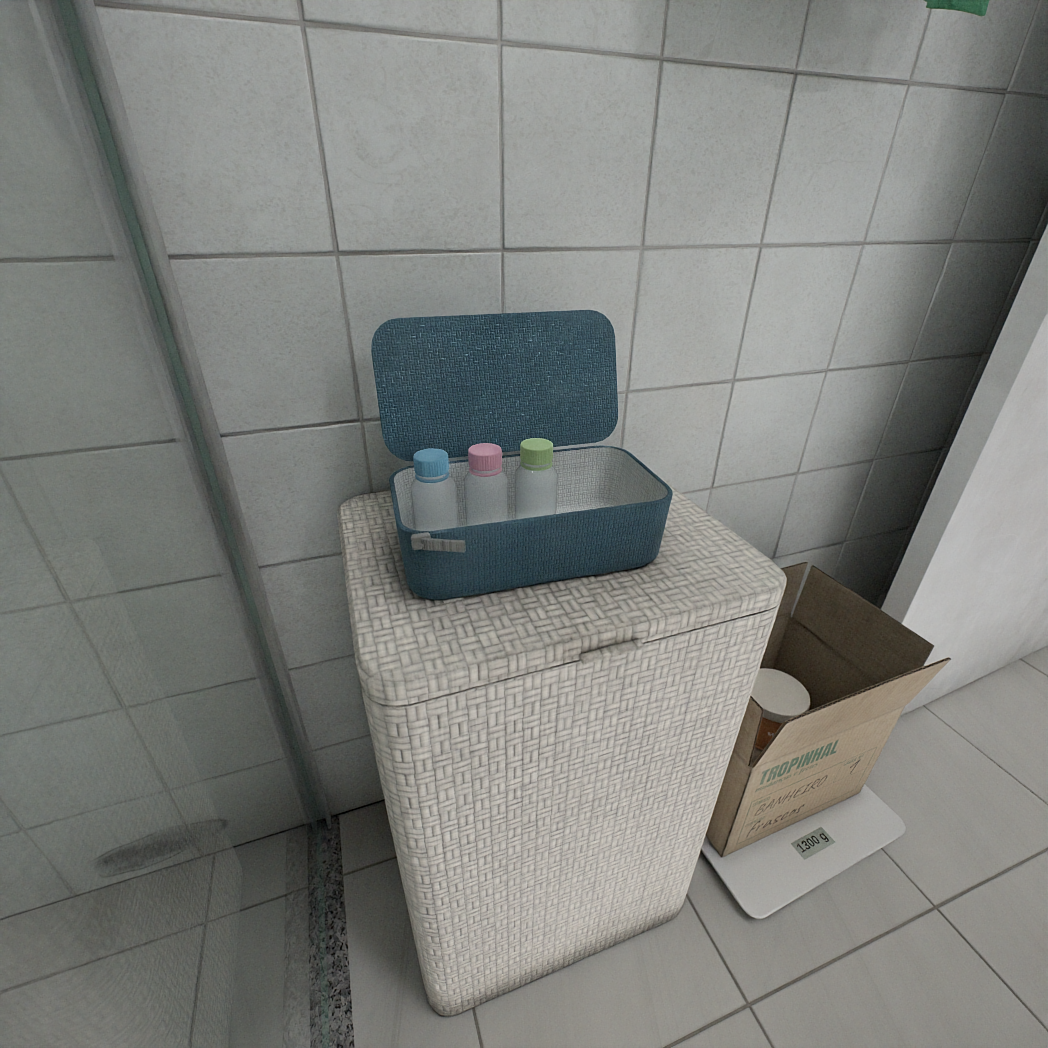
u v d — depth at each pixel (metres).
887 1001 0.629
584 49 0.464
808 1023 0.612
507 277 0.531
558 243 0.531
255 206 0.438
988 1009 0.623
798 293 0.653
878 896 0.725
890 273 0.686
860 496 0.883
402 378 0.458
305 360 0.505
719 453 0.734
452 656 0.361
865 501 0.890
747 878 0.722
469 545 0.388
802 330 0.682
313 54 0.406
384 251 0.486
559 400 0.497
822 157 0.581
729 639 0.439
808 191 0.594
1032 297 0.585
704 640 0.428
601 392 0.506
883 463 0.860
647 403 0.655
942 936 0.685
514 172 0.489
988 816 0.821
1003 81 0.611
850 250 0.649
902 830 0.778
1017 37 0.591
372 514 0.528
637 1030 0.606
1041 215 0.727
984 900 0.721
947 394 0.832
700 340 0.638
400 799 0.405
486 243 0.510
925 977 0.648
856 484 0.862
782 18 0.503
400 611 0.401
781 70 0.527
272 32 0.394
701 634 0.423
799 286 0.649
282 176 0.435
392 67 0.426
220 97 0.401
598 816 0.505
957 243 0.699
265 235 0.449
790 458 0.783
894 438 0.840
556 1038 0.600
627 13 0.461
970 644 0.946
